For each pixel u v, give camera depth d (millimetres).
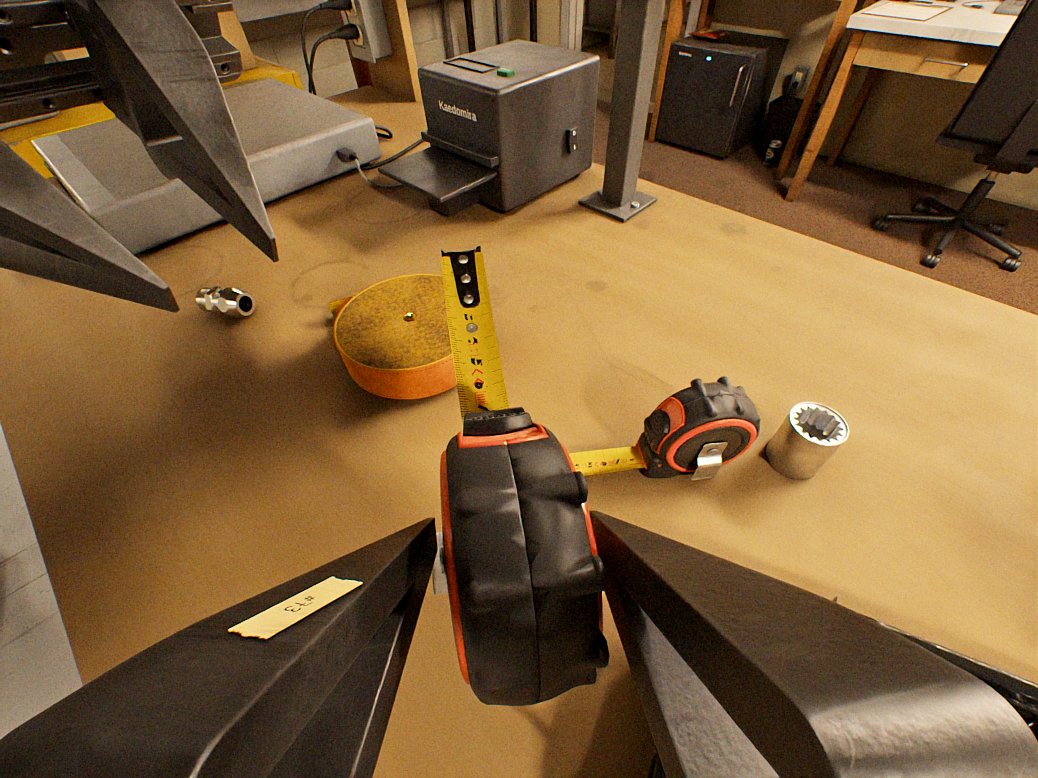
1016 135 1529
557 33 3378
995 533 274
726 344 388
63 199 106
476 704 225
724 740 71
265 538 285
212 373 383
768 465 309
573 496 93
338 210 565
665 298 432
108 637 250
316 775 68
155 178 495
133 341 413
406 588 91
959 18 1672
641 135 494
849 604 250
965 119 1602
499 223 533
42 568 389
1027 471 300
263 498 303
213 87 131
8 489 441
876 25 1723
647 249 488
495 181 509
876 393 348
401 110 802
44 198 104
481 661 87
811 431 296
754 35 2504
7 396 372
